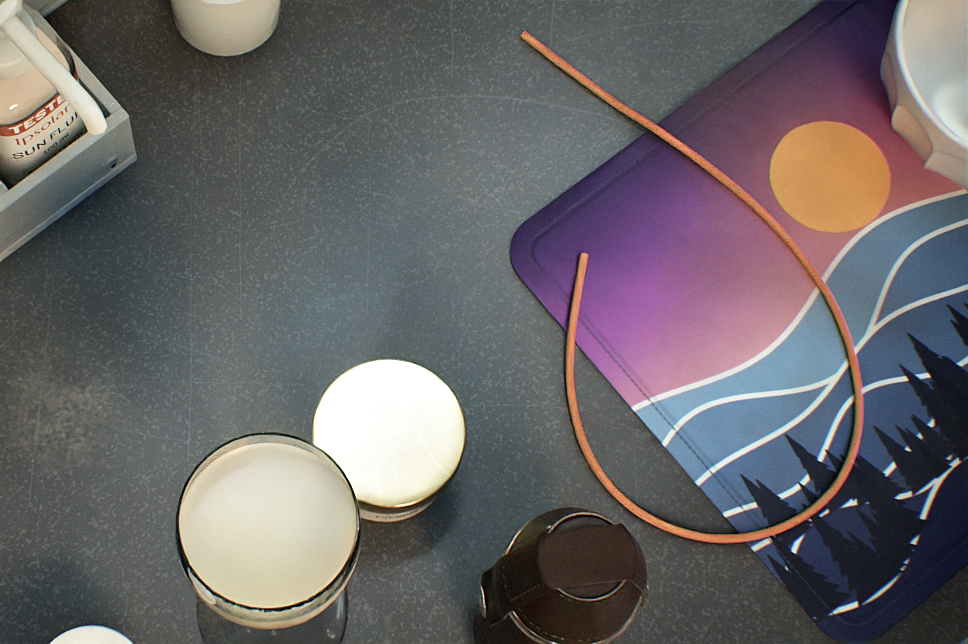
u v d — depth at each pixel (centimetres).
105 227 93.4
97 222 93.5
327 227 93.5
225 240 93.3
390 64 96.1
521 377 91.3
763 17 97.0
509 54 96.3
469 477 89.8
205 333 91.9
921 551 88.7
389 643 87.5
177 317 92.1
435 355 91.6
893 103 90.2
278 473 74.0
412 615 87.9
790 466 89.9
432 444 85.6
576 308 91.7
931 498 89.4
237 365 91.4
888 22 96.7
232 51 95.3
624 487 89.8
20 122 85.8
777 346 91.6
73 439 90.3
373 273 92.8
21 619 87.7
